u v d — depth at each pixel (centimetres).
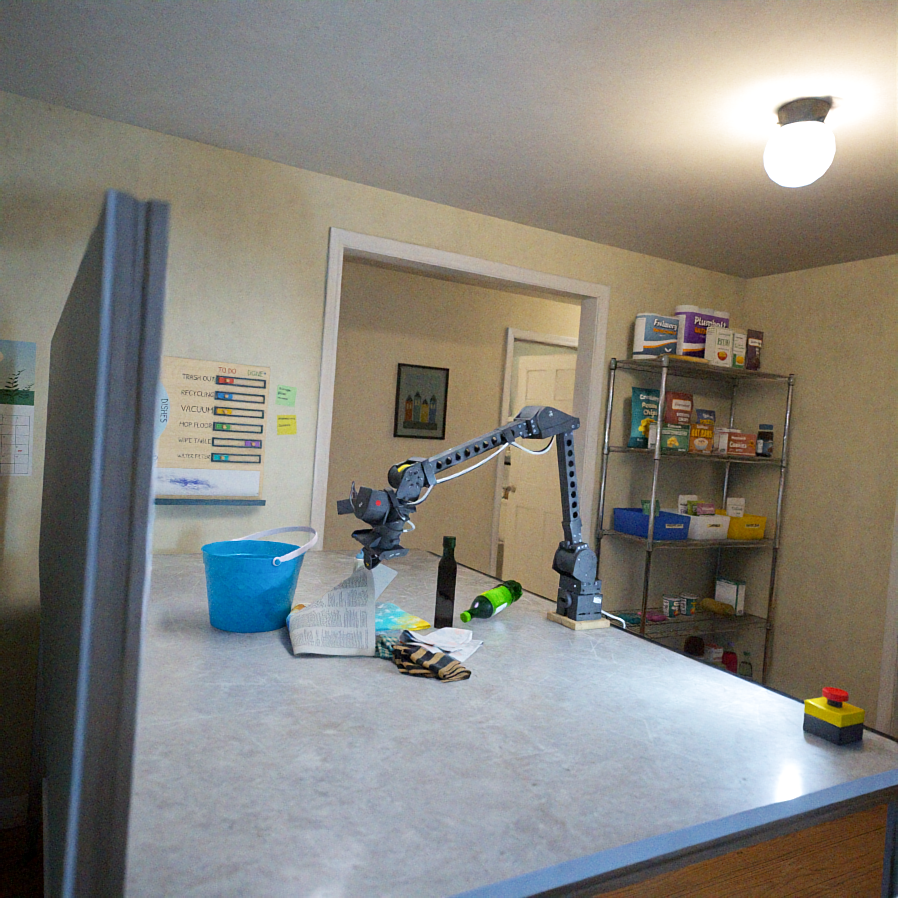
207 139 252.3
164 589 195.6
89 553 58.1
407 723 120.2
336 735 113.8
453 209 306.8
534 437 178.9
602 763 111.2
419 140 237.9
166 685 129.1
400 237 295.7
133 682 60.4
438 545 472.8
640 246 346.9
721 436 359.2
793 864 253.2
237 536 271.4
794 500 367.4
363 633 154.6
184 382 257.0
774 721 134.3
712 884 237.7
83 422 70.4
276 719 118.1
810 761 118.4
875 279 338.2
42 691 224.1
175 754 104.1
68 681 69.4
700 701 141.4
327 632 152.8
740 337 355.7
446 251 304.9
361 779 100.6
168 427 255.4
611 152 236.1
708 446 348.0
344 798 95.3
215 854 81.7
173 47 190.3
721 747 120.8
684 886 235.3
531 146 235.9
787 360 374.7
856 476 341.0
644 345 341.6
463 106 210.5
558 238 334.7
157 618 168.8
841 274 352.3
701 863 248.8
